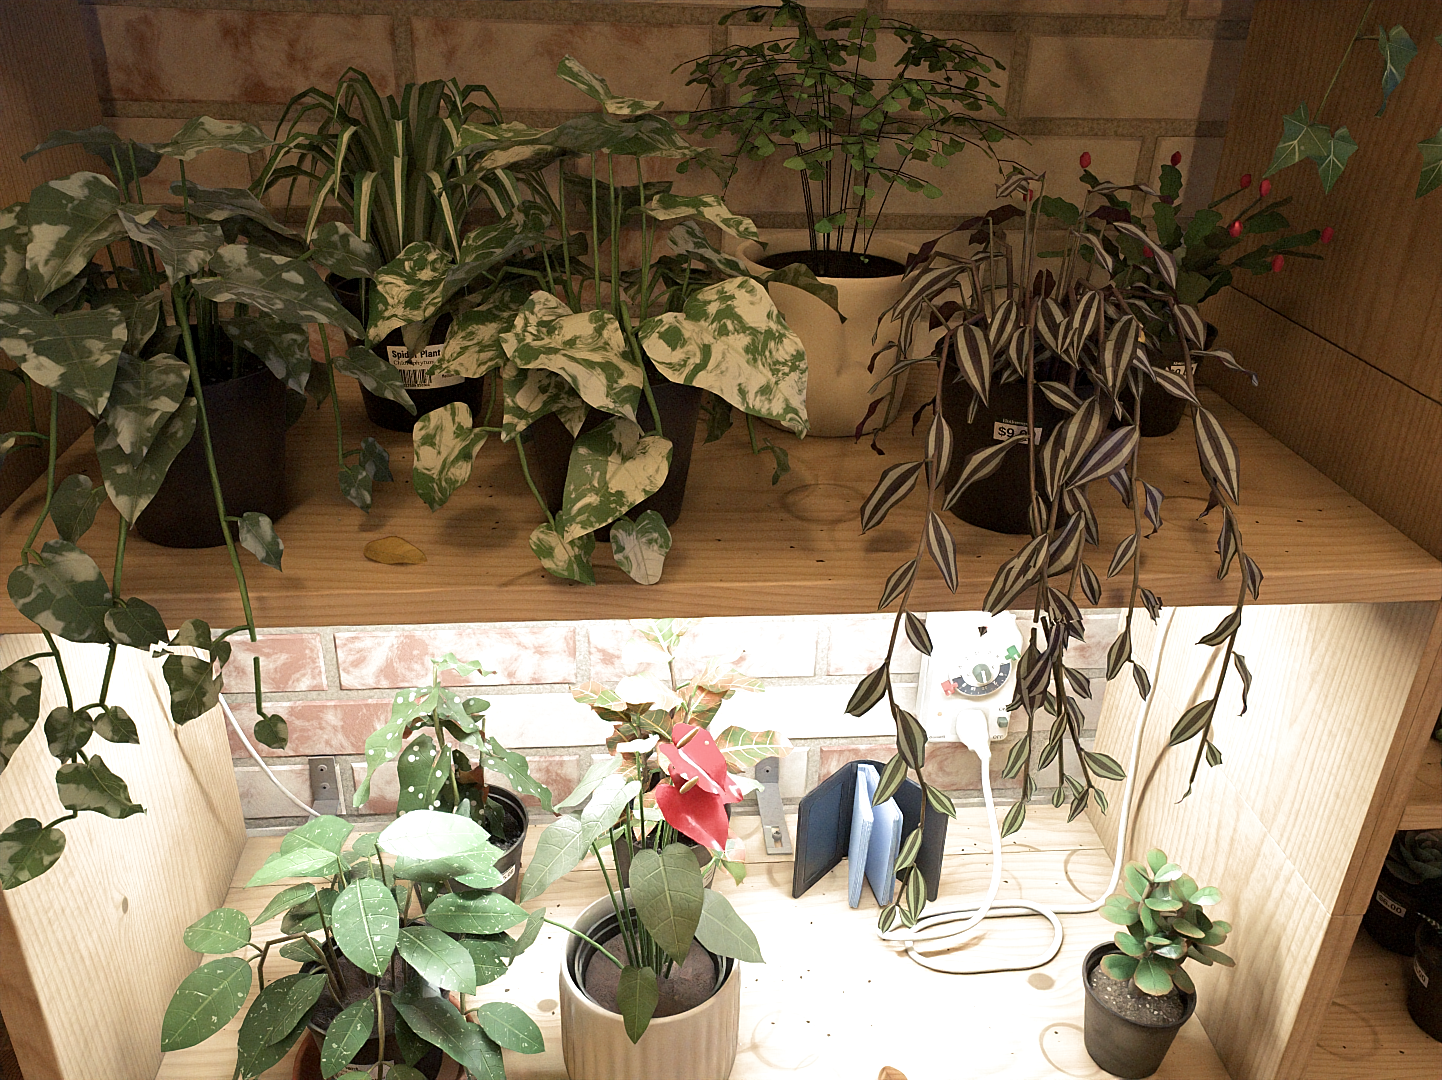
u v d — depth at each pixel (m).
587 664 1.039
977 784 1.141
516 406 0.509
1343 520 0.662
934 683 1.020
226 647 0.505
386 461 0.615
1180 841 0.910
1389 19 0.658
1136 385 0.553
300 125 0.815
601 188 0.614
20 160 0.650
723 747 0.912
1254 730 0.803
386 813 1.092
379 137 0.669
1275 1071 0.788
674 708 0.920
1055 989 0.906
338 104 0.697
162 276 0.635
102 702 0.524
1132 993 0.830
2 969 0.644
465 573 0.578
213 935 0.756
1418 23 0.635
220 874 0.956
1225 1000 0.849
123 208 0.521
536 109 0.824
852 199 0.874
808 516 0.646
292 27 0.786
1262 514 0.666
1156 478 0.706
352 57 0.798
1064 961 0.931
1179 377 0.552
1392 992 0.916
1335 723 0.714
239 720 1.028
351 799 1.081
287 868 0.713
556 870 0.723
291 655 1.003
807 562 0.599
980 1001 0.894
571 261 0.648
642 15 0.805
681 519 0.638
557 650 1.026
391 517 0.629
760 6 0.662
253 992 0.882
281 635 0.995
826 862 1.002
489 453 0.709
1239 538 0.563
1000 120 0.859
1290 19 0.751
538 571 0.582
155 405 0.479
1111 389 0.540
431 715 0.858
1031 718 0.584
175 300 0.515
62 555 0.494
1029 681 0.567
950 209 0.882
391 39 0.795
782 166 0.856
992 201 0.883
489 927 0.796
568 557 0.552
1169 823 0.927
